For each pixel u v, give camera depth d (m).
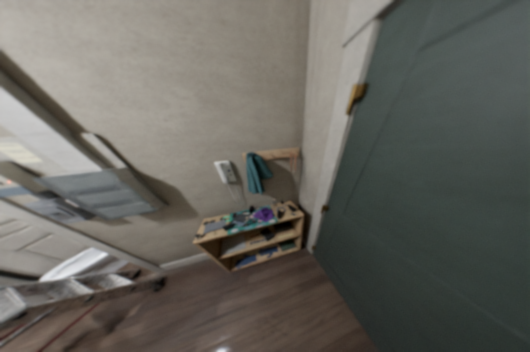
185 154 0.633
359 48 0.334
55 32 0.345
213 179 0.766
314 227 0.975
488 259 0.243
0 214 0.946
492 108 0.198
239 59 0.482
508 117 0.188
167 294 1.009
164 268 1.172
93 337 0.803
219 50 0.453
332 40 0.411
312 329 0.758
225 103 0.553
